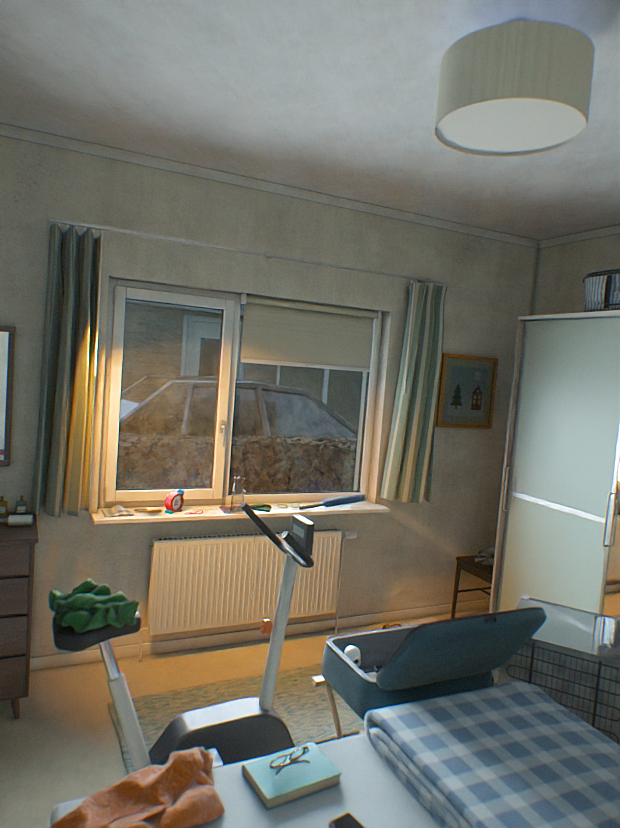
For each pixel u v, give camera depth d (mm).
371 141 2775
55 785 2395
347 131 2680
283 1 1760
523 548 3742
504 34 1615
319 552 3816
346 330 3930
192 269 3400
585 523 3343
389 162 3033
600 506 3261
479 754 1706
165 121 2723
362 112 2472
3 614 2700
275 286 3624
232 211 3466
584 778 1636
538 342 3694
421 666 2006
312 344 3831
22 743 2634
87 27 1982
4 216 2975
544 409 3633
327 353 3884
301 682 3307
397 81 2189
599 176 3006
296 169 3248
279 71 2181
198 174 3353
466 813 1477
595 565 3276
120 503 3453
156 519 3309
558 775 1640
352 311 3888
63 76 2351
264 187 3523
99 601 1866
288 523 3818
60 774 2459
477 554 4251
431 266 4096
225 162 3221
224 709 2124
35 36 2065
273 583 3697
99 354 3230
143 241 3270
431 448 4041
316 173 3289
